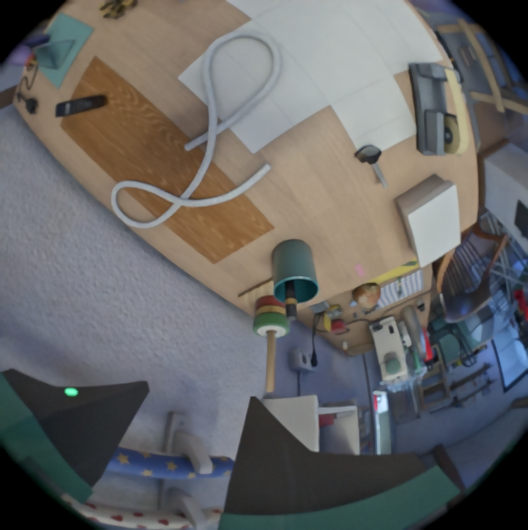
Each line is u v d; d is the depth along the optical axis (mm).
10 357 79
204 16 103
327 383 752
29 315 137
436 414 1569
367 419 966
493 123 436
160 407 242
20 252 148
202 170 255
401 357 590
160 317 340
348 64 145
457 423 1116
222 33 127
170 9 83
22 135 139
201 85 179
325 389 713
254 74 170
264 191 287
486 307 1424
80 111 135
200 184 281
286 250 329
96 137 211
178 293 402
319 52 140
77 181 277
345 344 903
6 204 125
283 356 596
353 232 327
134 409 54
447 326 1634
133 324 288
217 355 403
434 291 1830
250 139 233
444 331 1757
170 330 344
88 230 278
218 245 365
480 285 621
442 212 217
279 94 188
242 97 193
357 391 1044
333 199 287
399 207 270
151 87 173
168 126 217
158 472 116
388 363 593
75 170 247
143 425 198
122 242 336
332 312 700
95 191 283
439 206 212
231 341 458
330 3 77
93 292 250
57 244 215
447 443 971
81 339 199
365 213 298
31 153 172
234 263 397
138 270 344
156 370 278
